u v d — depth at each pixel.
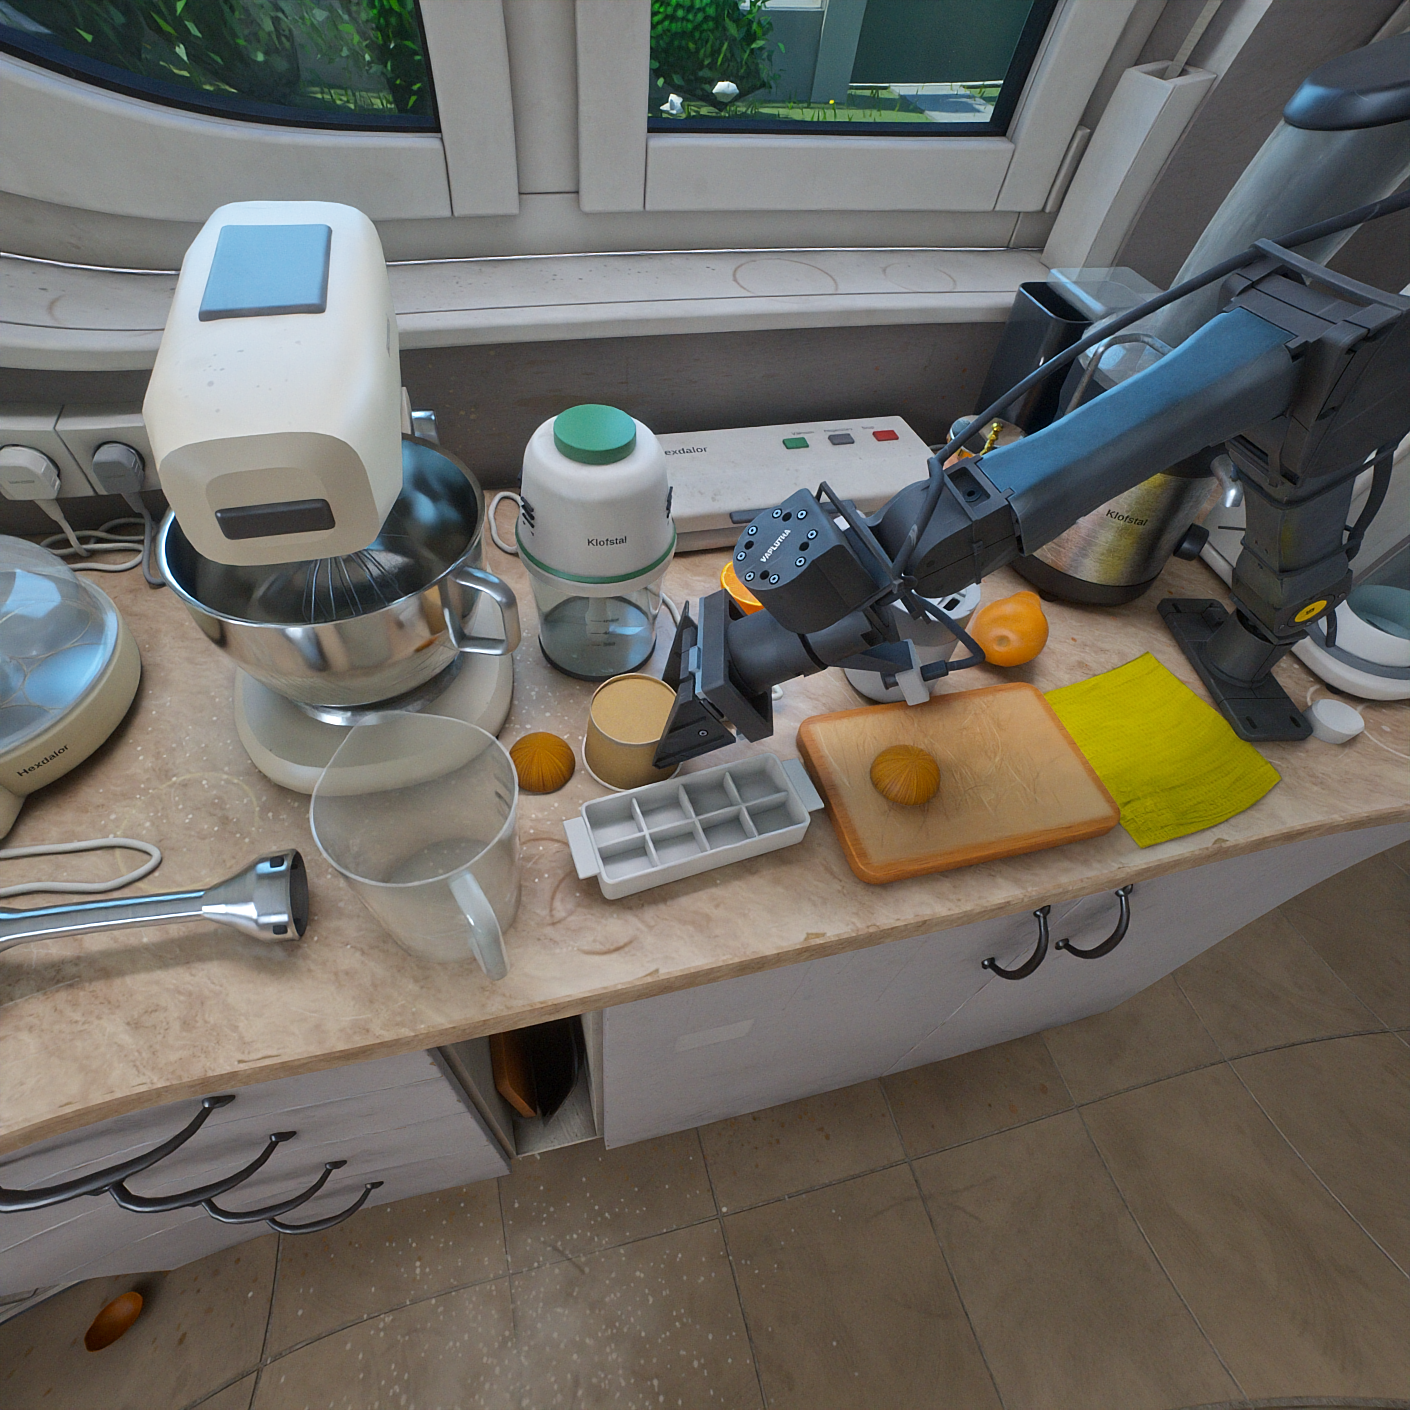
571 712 0.692
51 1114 0.471
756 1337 1.121
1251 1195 1.293
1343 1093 1.409
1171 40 0.794
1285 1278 1.239
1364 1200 1.318
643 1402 1.071
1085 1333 1.161
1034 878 0.620
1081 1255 1.215
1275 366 0.427
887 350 0.878
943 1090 1.359
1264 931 1.593
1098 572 0.784
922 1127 1.318
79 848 0.572
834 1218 1.224
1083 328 0.915
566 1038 1.100
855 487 0.835
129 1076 0.483
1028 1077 1.381
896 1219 1.228
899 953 0.716
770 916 0.583
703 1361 1.100
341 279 0.481
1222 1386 1.160
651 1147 1.272
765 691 0.583
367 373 0.429
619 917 0.574
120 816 0.596
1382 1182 1.337
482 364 0.777
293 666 0.512
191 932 0.544
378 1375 1.073
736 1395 1.082
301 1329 1.097
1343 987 1.531
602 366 0.810
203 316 0.433
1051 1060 1.402
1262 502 0.570
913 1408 1.093
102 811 0.597
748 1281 1.163
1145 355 0.694
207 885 0.567
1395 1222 1.309
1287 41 0.754
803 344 0.847
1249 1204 1.285
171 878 0.568
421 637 0.535
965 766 0.661
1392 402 0.457
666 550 0.632
